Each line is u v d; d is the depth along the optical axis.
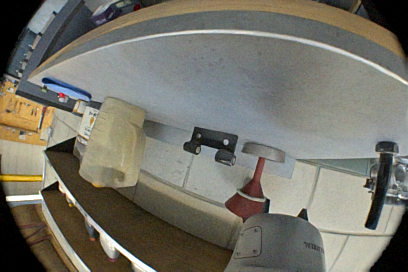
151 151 0.550
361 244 0.252
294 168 0.398
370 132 0.061
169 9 0.052
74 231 0.426
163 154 0.532
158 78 0.095
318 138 0.119
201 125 0.273
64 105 0.698
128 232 0.335
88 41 0.077
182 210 0.470
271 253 0.062
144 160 0.552
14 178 1.001
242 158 0.438
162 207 0.493
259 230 0.082
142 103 0.212
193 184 0.479
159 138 0.535
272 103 0.083
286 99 0.071
